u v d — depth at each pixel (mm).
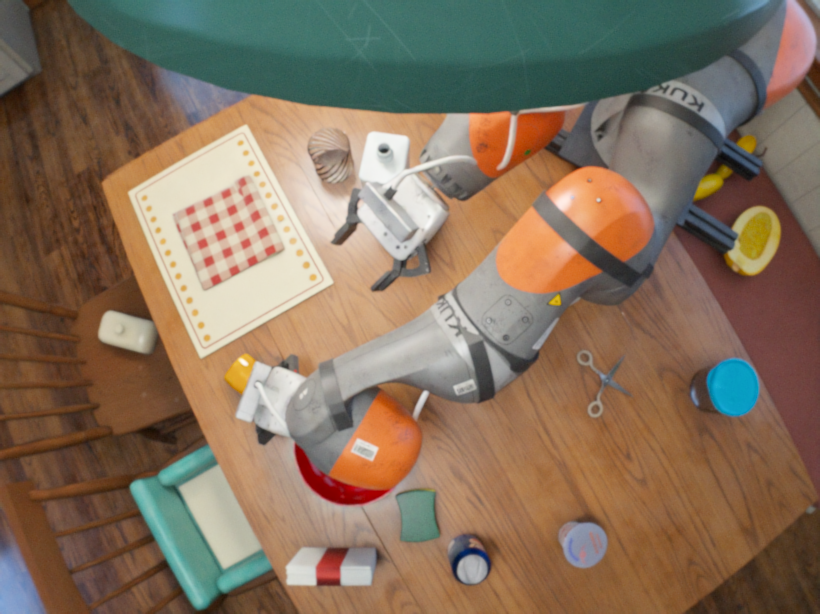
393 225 681
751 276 1304
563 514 893
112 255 1794
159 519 958
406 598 861
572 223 531
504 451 918
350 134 1055
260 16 130
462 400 617
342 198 1024
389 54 133
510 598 860
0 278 1777
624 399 937
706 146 586
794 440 1205
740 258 1245
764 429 920
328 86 145
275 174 1036
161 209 1016
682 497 895
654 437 921
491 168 684
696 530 880
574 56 135
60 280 1774
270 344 961
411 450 634
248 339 963
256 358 955
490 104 149
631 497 897
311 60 136
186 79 1956
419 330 622
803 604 1501
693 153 587
